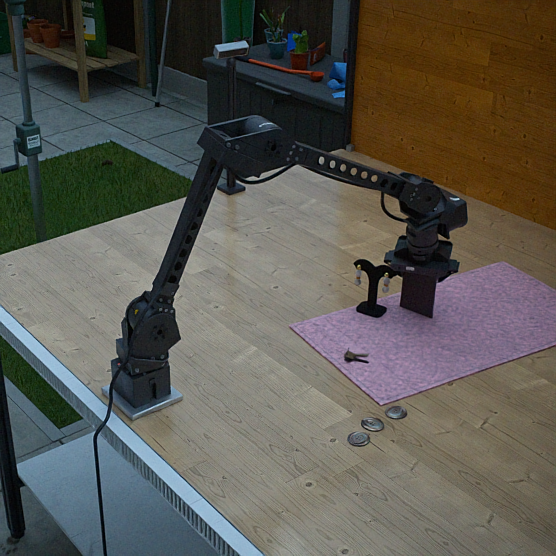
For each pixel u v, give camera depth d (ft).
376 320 6.723
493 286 7.055
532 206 7.946
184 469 5.449
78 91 21.430
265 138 5.403
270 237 7.981
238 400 6.001
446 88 8.342
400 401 5.906
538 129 7.668
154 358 5.807
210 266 7.585
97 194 16.295
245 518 5.076
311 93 14.464
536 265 7.328
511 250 7.562
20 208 15.860
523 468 5.309
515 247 7.603
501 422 5.675
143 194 16.137
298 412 5.861
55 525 9.295
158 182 16.612
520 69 7.640
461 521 4.975
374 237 7.883
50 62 23.628
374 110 9.175
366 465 5.399
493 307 6.795
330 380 6.139
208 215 8.423
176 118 19.514
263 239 7.955
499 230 7.879
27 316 7.046
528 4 7.400
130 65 22.191
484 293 6.973
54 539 9.128
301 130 14.908
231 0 17.634
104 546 6.247
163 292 5.693
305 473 5.366
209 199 5.543
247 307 6.997
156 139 18.489
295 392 6.045
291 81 15.027
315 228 8.087
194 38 19.845
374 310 6.791
